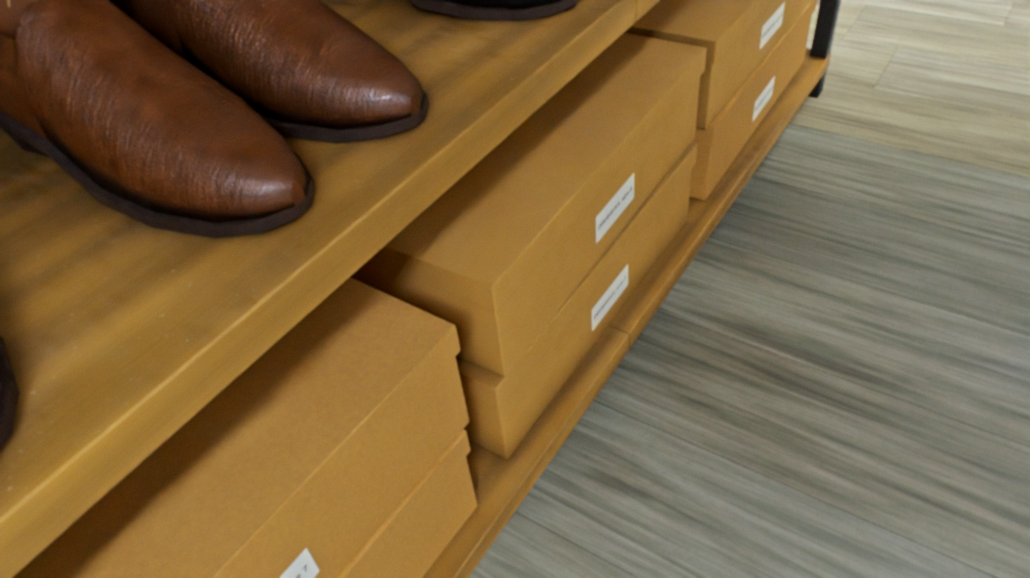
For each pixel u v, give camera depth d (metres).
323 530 0.553
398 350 0.589
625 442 0.902
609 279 0.882
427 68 0.558
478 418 0.779
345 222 0.430
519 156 0.770
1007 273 1.049
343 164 0.474
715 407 0.927
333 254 0.422
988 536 0.781
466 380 0.734
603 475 0.872
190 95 0.436
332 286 0.430
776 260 1.107
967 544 0.777
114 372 0.360
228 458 0.528
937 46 1.518
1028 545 0.771
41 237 0.445
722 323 1.027
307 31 0.489
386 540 0.627
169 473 0.524
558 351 0.822
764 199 1.212
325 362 0.586
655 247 0.985
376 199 0.444
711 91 0.969
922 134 1.304
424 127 0.498
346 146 0.489
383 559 0.641
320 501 0.537
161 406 0.356
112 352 0.370
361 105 0.478
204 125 0.425
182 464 0.528
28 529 0.318
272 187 0.416
